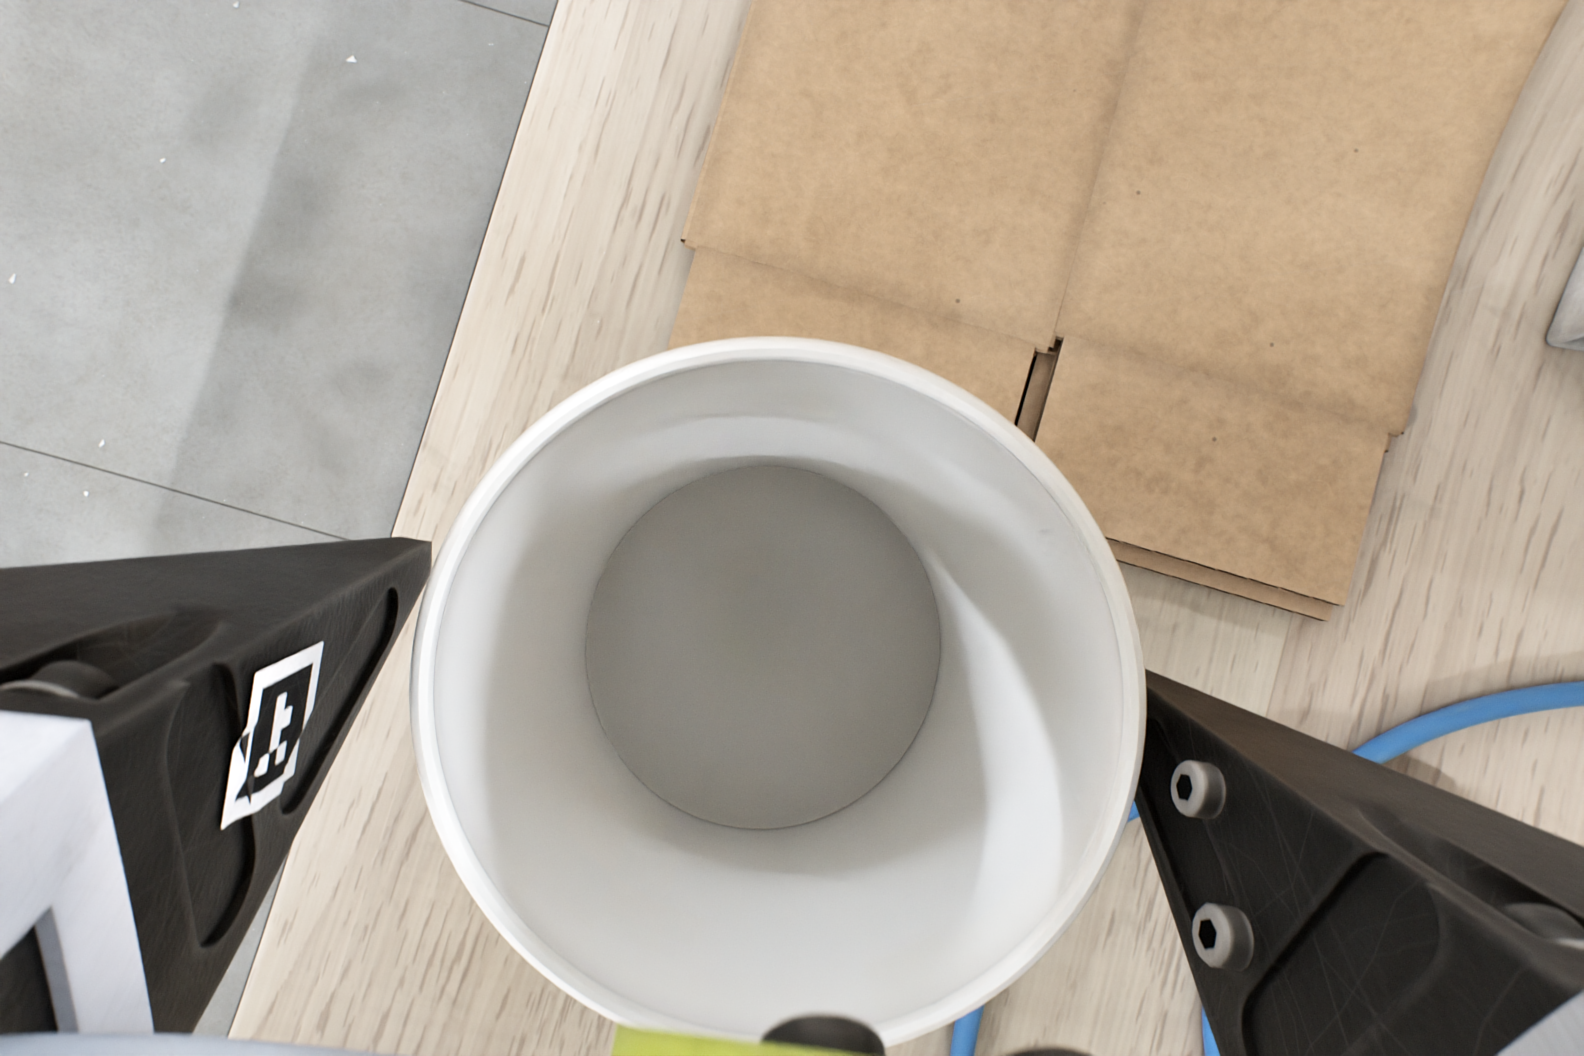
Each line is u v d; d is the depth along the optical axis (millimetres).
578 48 218
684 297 208
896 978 114
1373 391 212
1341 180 214
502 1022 206
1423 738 209
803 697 203
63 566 83
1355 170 214
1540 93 224
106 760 56
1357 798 88
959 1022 205
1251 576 209
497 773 122
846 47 212
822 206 210
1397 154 215
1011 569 137
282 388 958
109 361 954
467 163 975
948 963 112
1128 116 213
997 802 135
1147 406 210
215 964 77
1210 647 215
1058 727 127
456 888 207
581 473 131
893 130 211
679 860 145
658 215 216
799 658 204
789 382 123
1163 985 211
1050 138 212
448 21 982
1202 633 215
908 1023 101
